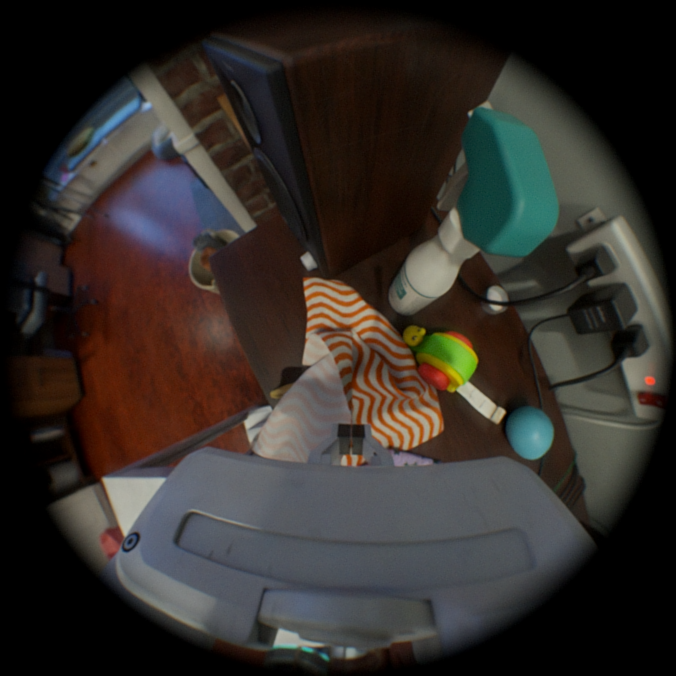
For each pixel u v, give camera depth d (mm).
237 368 1051
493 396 224
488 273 243
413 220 214
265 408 879
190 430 1029
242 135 237
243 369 1048
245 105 80
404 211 184
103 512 919
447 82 64
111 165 1277
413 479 77
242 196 561
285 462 91
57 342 1231
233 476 79
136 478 244
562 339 206
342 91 57
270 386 246
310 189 106
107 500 1008
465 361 170
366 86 58
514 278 247
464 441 221
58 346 1223
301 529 58
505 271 257
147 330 1129
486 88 71
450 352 175
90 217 1392
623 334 103
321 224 141
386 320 231
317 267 241
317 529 58
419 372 205
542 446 160
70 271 1321
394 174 124
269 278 262
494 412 214
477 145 64
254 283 263
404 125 85
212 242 791
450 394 229
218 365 1061
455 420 225
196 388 1056
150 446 1035
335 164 94
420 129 92
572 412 221
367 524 59
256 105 67
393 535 54
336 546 53
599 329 113
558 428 208
